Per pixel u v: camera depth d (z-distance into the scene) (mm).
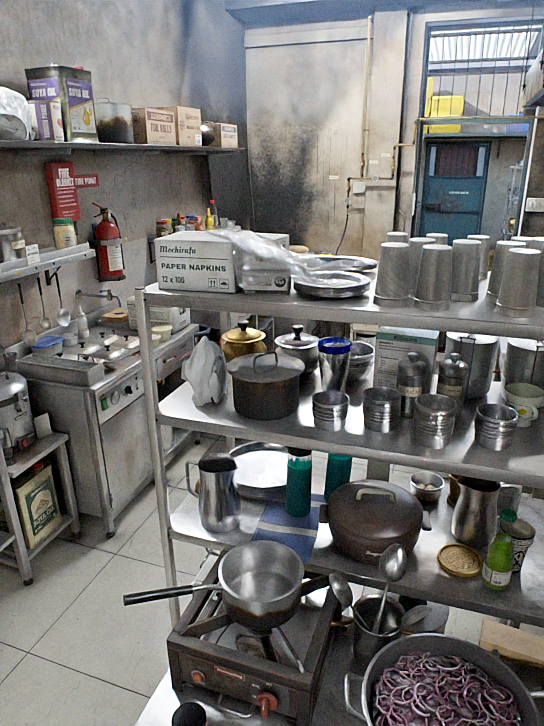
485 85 7430
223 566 1096
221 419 1270
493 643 1618
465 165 10174
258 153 5173
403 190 4849
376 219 4908
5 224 2289
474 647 1007
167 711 1040
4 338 2595
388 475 1601
